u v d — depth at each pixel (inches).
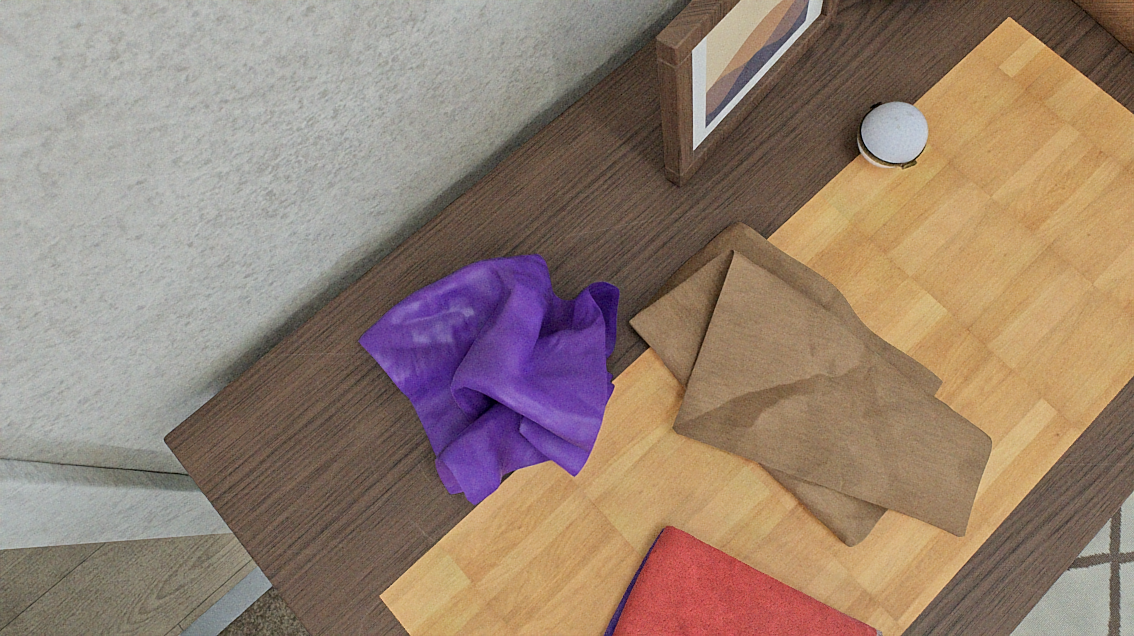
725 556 15.42
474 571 16.06
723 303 16.42
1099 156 18.72
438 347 16.57
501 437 15.12
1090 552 44.21
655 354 17.37
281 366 17.37
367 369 17.34
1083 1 19.76
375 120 15.09
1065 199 18.40
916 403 16.12
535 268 16.32
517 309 14.94
